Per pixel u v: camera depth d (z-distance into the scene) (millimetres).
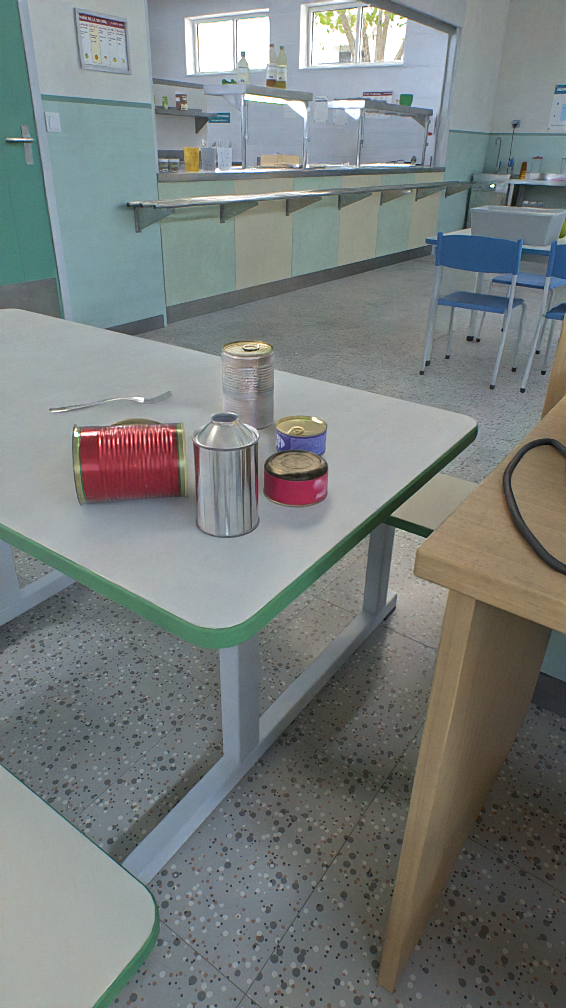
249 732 1116
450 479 1378
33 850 638
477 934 939
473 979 888
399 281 5608
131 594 573
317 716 1293
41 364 1154
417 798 677
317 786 1151
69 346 1260
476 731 771
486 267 2913
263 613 558
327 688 1361
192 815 1041
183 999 860
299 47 8215
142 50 3330
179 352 1238
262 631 1517
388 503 730
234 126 9200
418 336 3958
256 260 4598
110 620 1542
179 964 897
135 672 1391
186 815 1040
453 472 2289
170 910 960
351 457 831
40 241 3182
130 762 1189
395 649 1472
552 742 1248
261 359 857
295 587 595
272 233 4655
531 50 6801
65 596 1620
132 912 588
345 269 5685
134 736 1241
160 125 6659
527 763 1204
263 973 889
